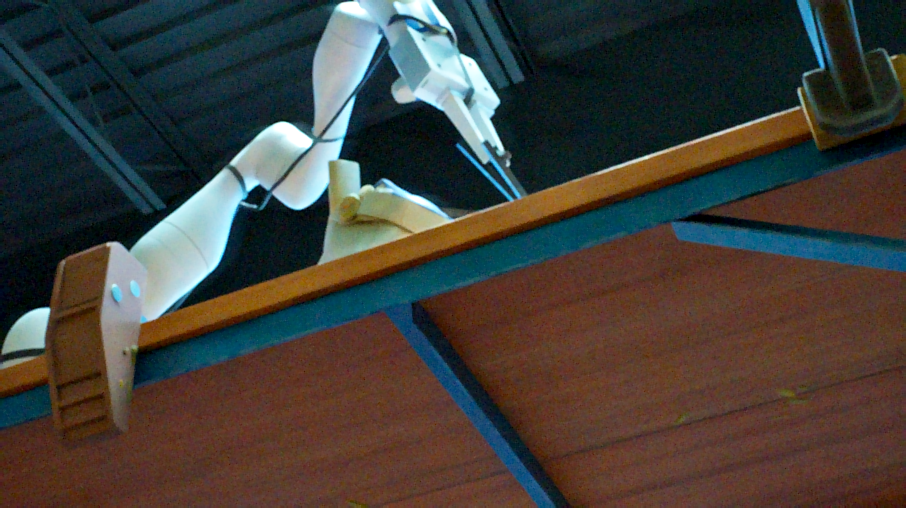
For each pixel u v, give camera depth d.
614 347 1.054
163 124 5.130
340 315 0.955
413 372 1.065
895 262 0.813
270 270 4.921
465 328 1.021
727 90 4.501
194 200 1.647
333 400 1.092
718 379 1.100
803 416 1.156
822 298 1.017
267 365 1.046
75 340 0.985
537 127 4.788
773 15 4.631
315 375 1.061
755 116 4.374
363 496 1.225
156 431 1.114
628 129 4.586
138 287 1.044
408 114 5.145
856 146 0.852
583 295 0.996
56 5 4.605
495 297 0.991
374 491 1.219
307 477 1.191
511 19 4.808
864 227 0.950
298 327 0.966
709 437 1.176
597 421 1.143
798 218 0.938
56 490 1.183
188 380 1.056
